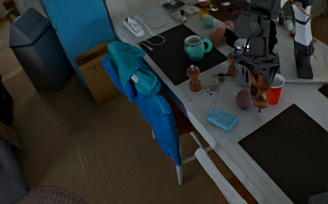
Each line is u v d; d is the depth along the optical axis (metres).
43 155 2.076
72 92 2.574
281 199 0.759
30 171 1.980
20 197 1.787
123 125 2.140
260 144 0.911
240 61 0.787
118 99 2.363
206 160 0.765
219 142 0.956
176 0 1.689
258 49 0.742
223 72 1.206
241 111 1.032
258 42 0.735
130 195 1.700
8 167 1.734
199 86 1.139
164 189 1.689
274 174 0.820
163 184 1.716
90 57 2.270
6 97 2.545
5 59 3.545
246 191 1.109
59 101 2.521
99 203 1.692
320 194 0.668
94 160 1.951
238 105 1.028
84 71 2.112
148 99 1.128
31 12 2.261
